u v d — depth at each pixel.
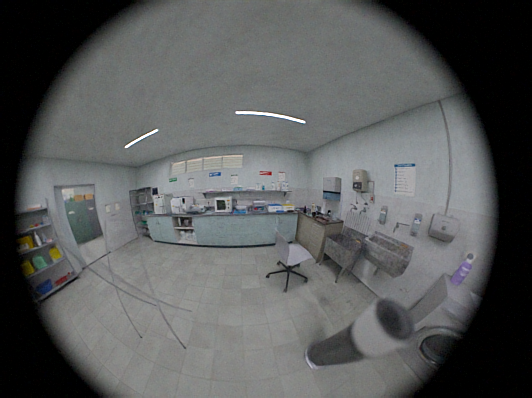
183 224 2.390
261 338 0.526
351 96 0.370
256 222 2.296
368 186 0.980
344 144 1.274
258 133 1.801
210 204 2.672
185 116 0.888
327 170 1.959
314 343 0.361
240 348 0.407
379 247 0.575
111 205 1.066
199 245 2.327
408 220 0.351
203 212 2.328
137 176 2.012
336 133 1.242
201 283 1.244
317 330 0.501
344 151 1.331
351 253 0.943
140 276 0.870
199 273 1.456
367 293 0.648
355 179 1.102
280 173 2.722
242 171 2.595
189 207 2.321
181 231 2.324
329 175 1.921
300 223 2.429
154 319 0.395
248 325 0.686
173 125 0.981
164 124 0.856
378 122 0.450
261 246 2.527
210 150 2.340
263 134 1.842
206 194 2.598
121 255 1.029
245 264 1.849
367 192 1.014
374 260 0.638
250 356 0.329
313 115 0.973
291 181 2.809
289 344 0.425
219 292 1.141
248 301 1.036
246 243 2.384
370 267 0.826
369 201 0.969
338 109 0.661
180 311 0.667
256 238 2.384
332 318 0.575
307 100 0.704
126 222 1.648
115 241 1.116
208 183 2.546
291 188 2.849
